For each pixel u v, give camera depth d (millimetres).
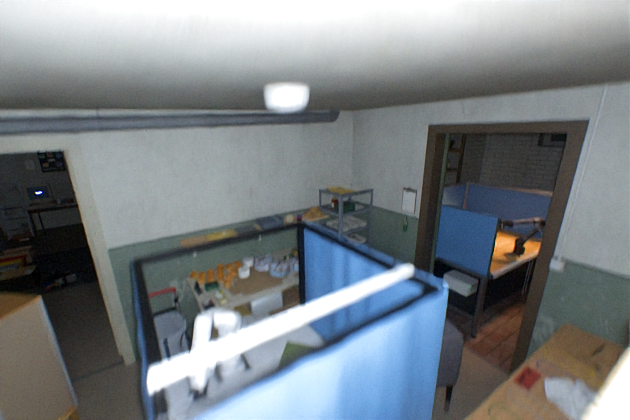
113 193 2281
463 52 756
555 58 870
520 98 1962
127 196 2338
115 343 2956
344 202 3303
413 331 920
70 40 554
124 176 2293
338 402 784
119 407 2261
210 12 446
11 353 1724
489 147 5066
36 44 571
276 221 2895
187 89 1241
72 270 4582
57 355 1972
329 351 745
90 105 1761
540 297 2072
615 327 1763
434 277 3566
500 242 3324
